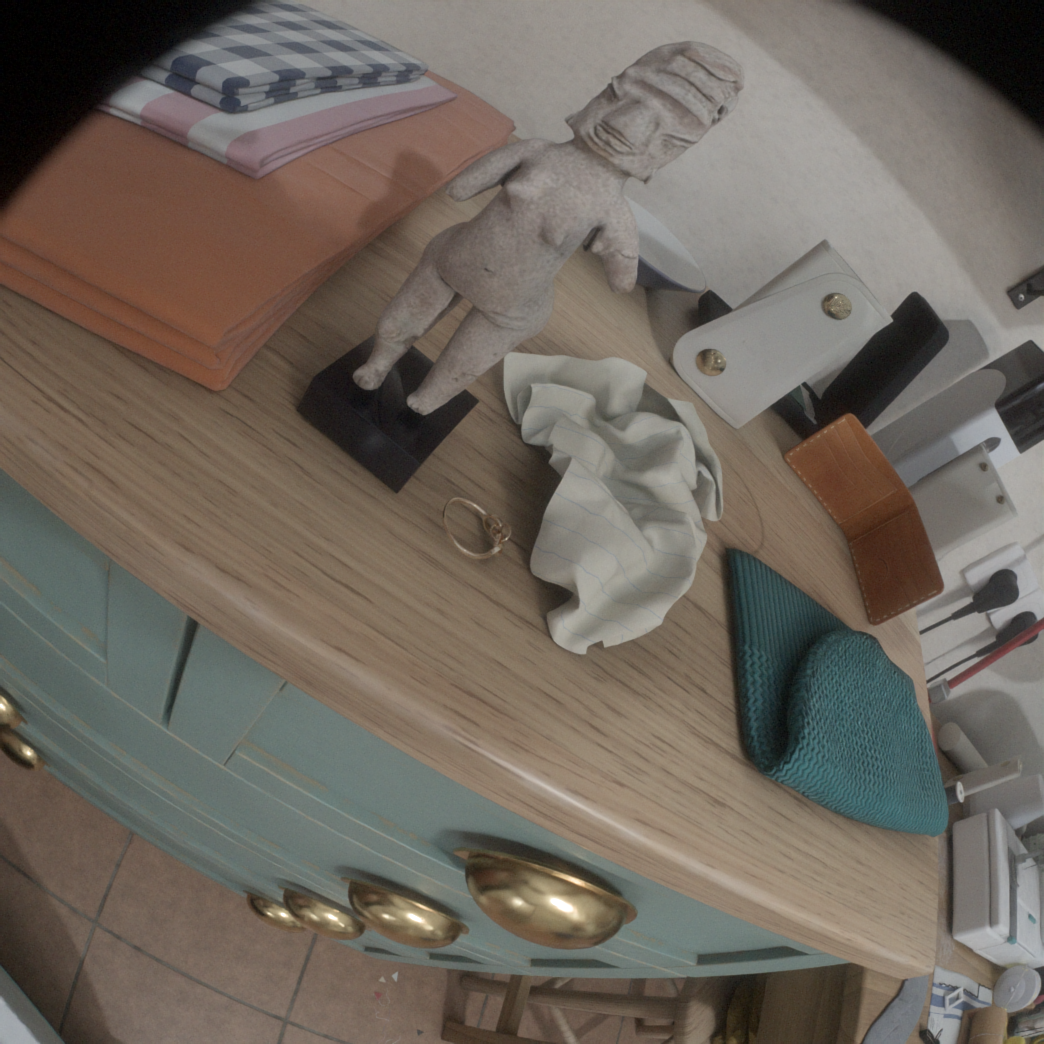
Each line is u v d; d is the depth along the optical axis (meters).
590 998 0.823
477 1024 0.966
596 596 0.198
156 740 0.293
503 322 0.142
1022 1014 0.699
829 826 0.254
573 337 0.277
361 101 0.195
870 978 0.458
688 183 0.404
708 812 0.208
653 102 0.093
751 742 0.230
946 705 0.803
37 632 0.238
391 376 0.173
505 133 0.304
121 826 0.746
